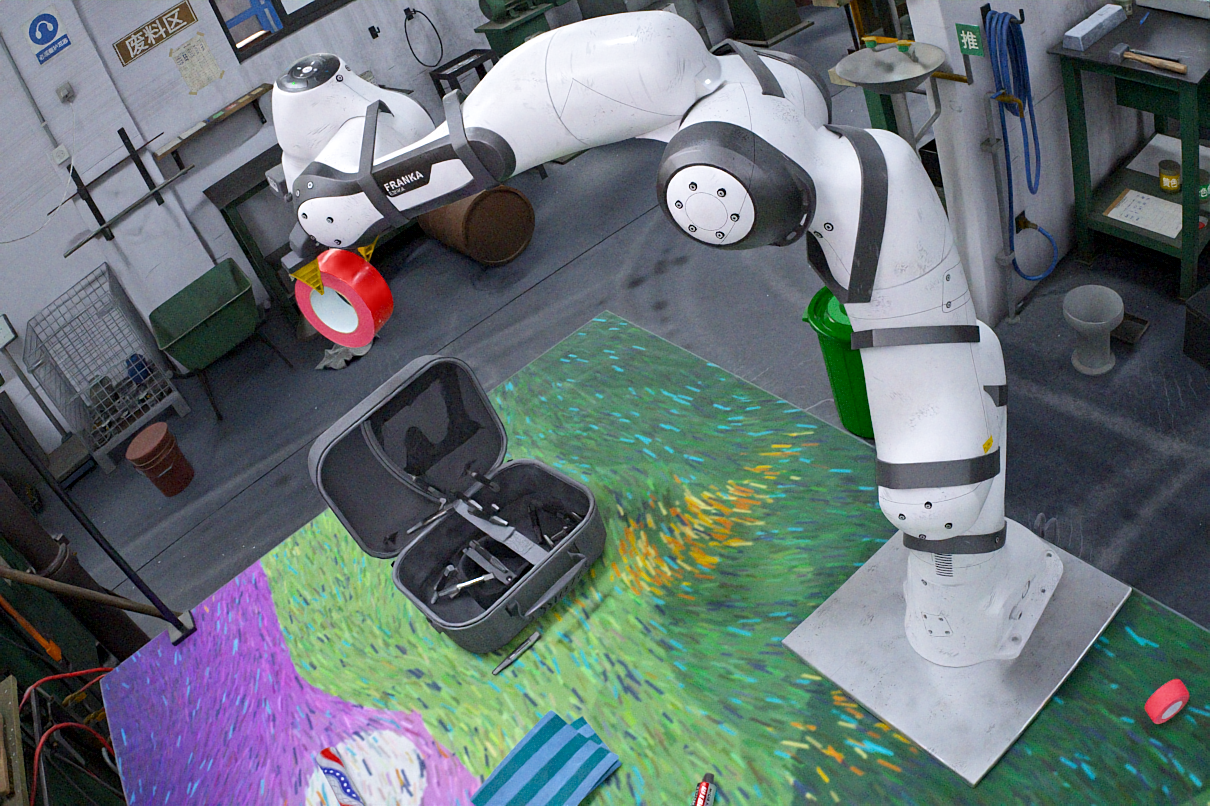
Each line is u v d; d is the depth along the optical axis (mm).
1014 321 2714
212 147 4550
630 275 3768
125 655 2277
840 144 652
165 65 4206
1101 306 2393
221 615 1500
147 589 1427
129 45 4034
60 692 2292
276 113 833
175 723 1315
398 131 833
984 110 2325
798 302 3215
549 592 1189
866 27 2930
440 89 4648
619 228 4141
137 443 3637
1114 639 899
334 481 1312
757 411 1446
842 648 1034
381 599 1400
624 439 1507
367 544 1327
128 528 3639
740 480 1340
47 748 1756
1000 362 806
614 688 1123
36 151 3942
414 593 1316
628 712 1086
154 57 4150
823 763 936
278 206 4913
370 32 4810
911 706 936
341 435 1225
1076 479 2160
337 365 4044
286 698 1290
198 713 1319
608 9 5016
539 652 1212
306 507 3277
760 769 960
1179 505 1948
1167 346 2371
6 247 4021
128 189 4138
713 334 3240
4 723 1561
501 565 1253
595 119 685
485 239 4154
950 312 684
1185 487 1979
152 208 4256
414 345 3949
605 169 4749
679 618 1178
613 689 1122
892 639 1016
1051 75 2479
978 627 912
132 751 1290
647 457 1452
